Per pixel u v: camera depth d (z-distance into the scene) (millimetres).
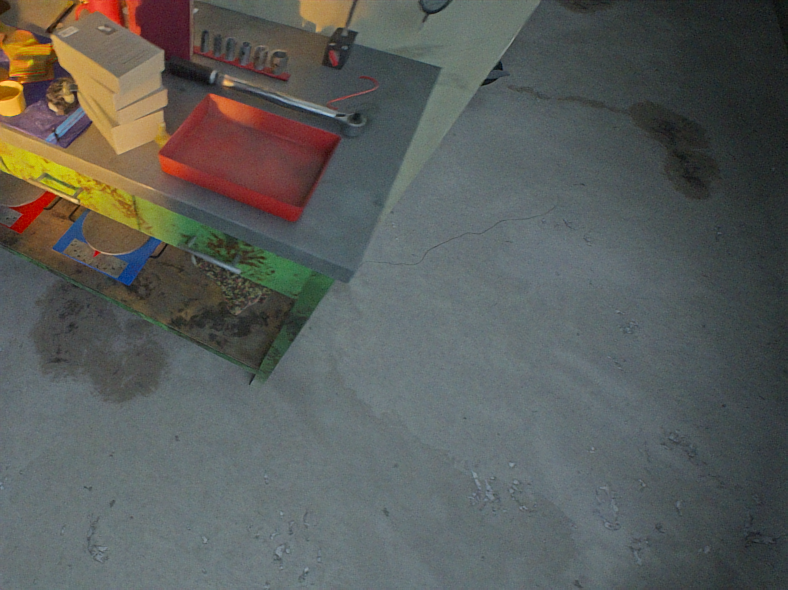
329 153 698
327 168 688
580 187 1826
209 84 788
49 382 1391
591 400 1356
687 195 1801
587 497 1214
